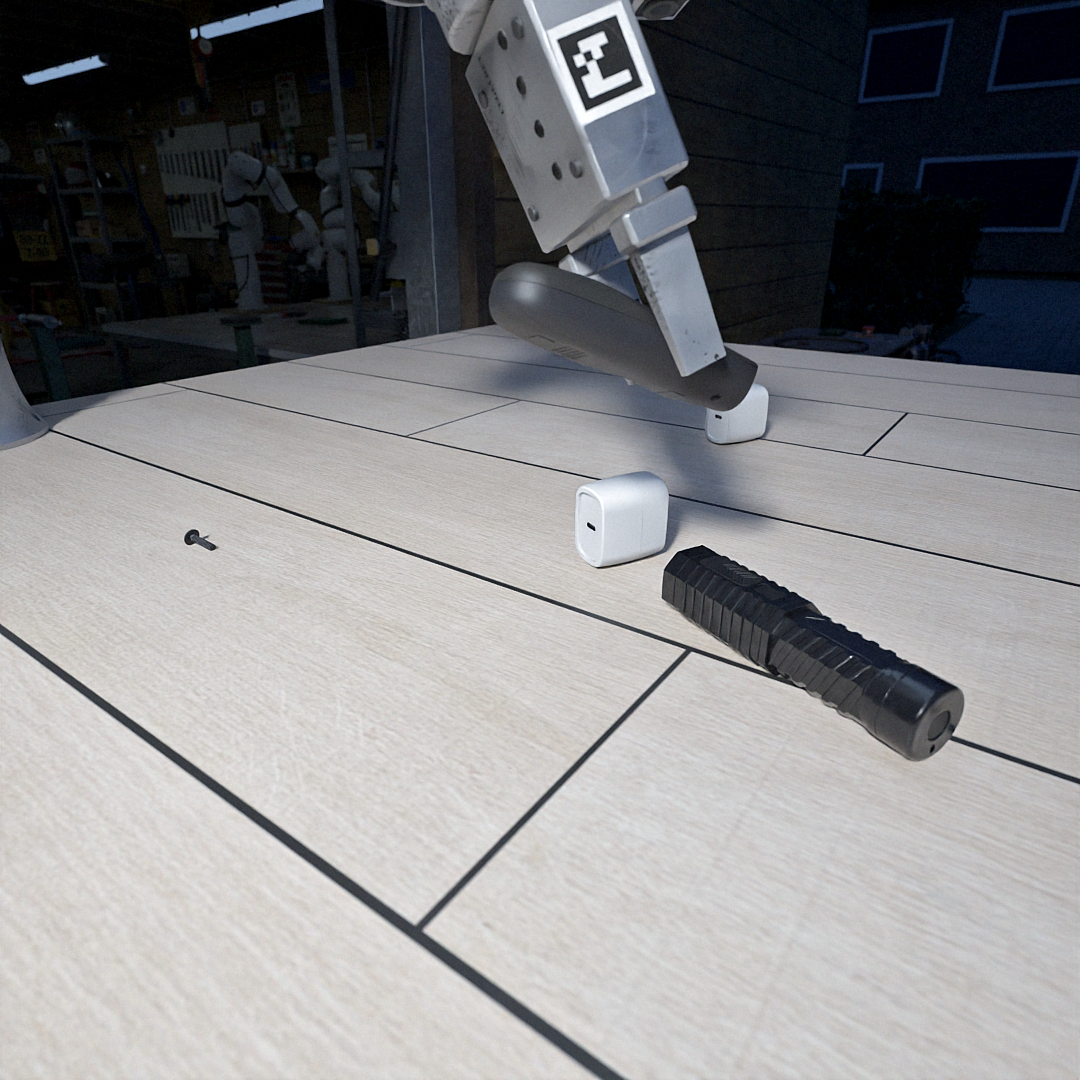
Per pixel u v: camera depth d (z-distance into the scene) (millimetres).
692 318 263
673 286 258
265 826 243
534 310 251
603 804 252
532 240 1732
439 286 1595
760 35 2409
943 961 198
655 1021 183
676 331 262
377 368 999
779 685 315
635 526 410
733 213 2573
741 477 569
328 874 225
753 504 515
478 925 209
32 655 340
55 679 322
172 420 742
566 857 231
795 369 977
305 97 5179
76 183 7030
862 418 736
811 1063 174
